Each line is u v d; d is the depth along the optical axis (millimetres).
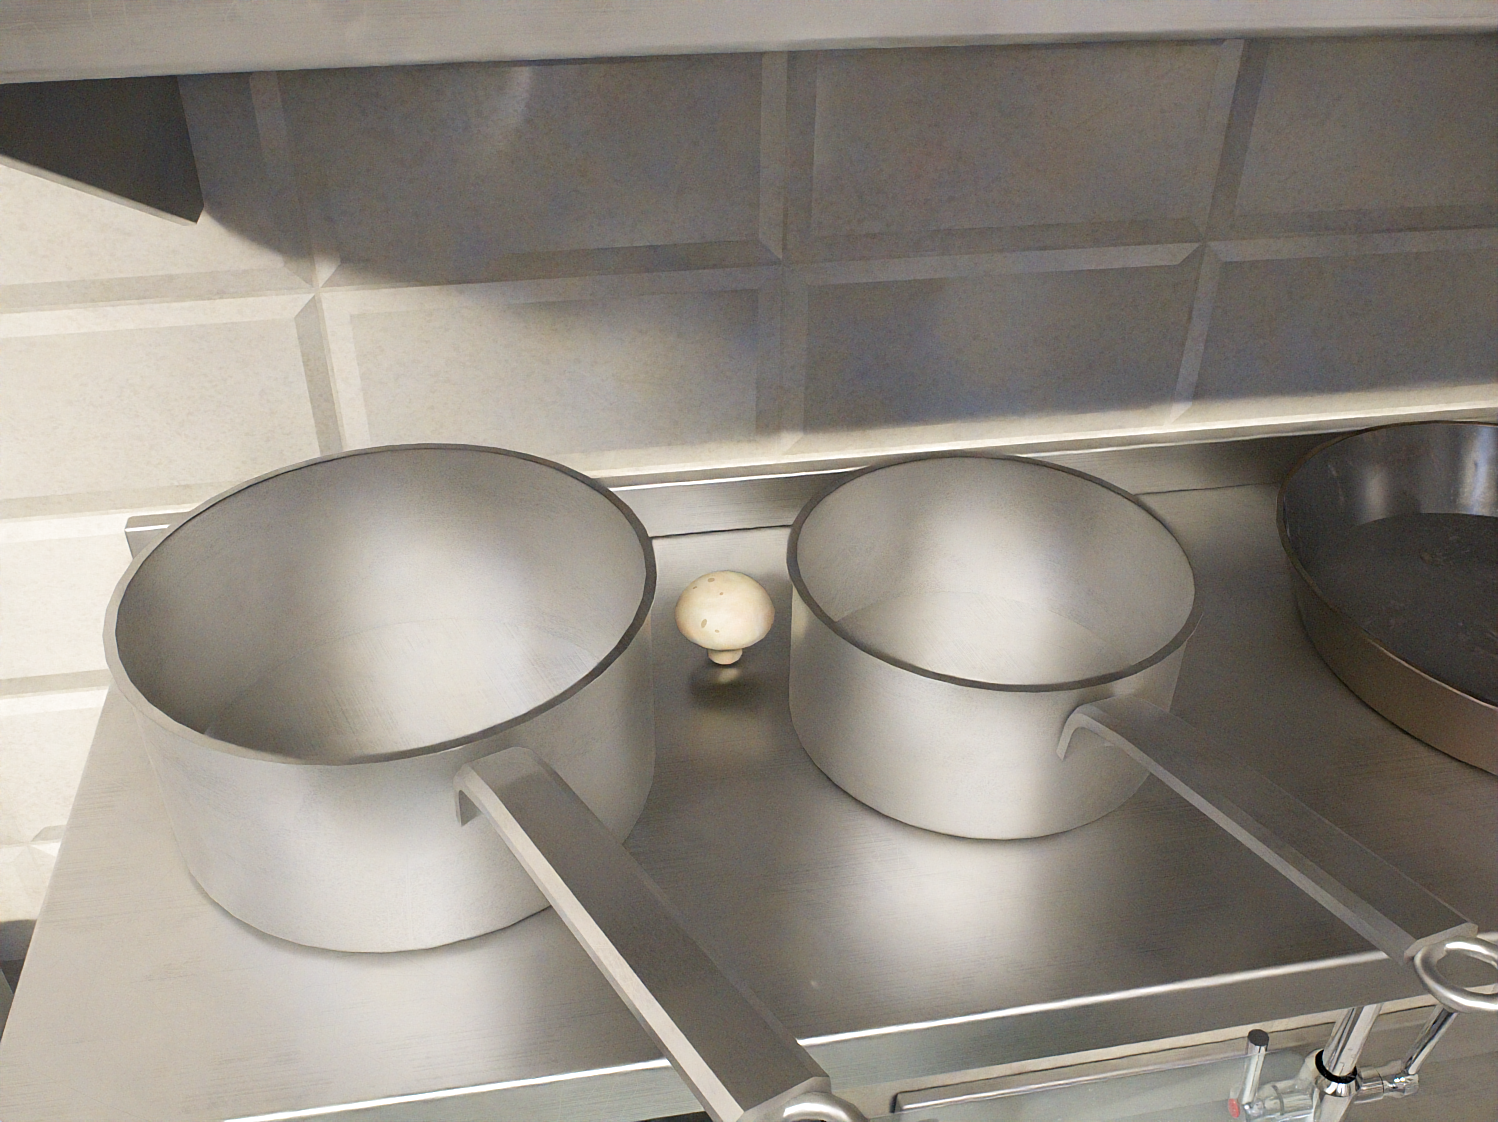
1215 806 386
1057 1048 452
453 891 438
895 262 610
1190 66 581
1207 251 635
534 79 536
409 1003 435
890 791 495
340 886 429
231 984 440
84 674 659
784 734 542
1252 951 457
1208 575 635
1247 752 537
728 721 548
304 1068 415
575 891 332
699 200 577
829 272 607
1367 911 335
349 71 522
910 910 470
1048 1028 444
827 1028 430
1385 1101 1048
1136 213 617
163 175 477
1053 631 591
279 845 421
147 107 462
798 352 627
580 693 424
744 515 656
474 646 577
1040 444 673
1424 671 507
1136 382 670
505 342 599
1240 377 679
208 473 609
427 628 586
